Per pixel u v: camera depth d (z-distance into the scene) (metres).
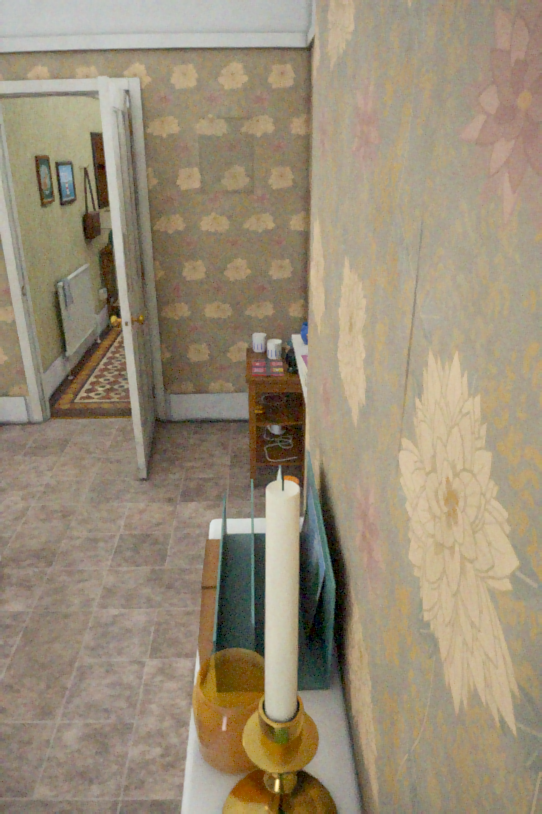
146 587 2.411
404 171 0.308
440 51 0.243
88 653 2.086
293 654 0.350
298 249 3.456
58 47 2.954
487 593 0.205
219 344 3.688
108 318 5.846
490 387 0.201
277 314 3.618
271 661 0.352
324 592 0.565
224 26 2.961
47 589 2.395
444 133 0.242
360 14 0.414
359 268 0.445
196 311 3.594
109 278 6.167
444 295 0.248
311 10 2.942
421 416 0.286
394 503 0.344
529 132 0.167
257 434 3.375
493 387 0.199
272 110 3.137
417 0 0.273
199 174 3.264
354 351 0.474
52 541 2.693
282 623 0.336
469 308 0.219
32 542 2.685
